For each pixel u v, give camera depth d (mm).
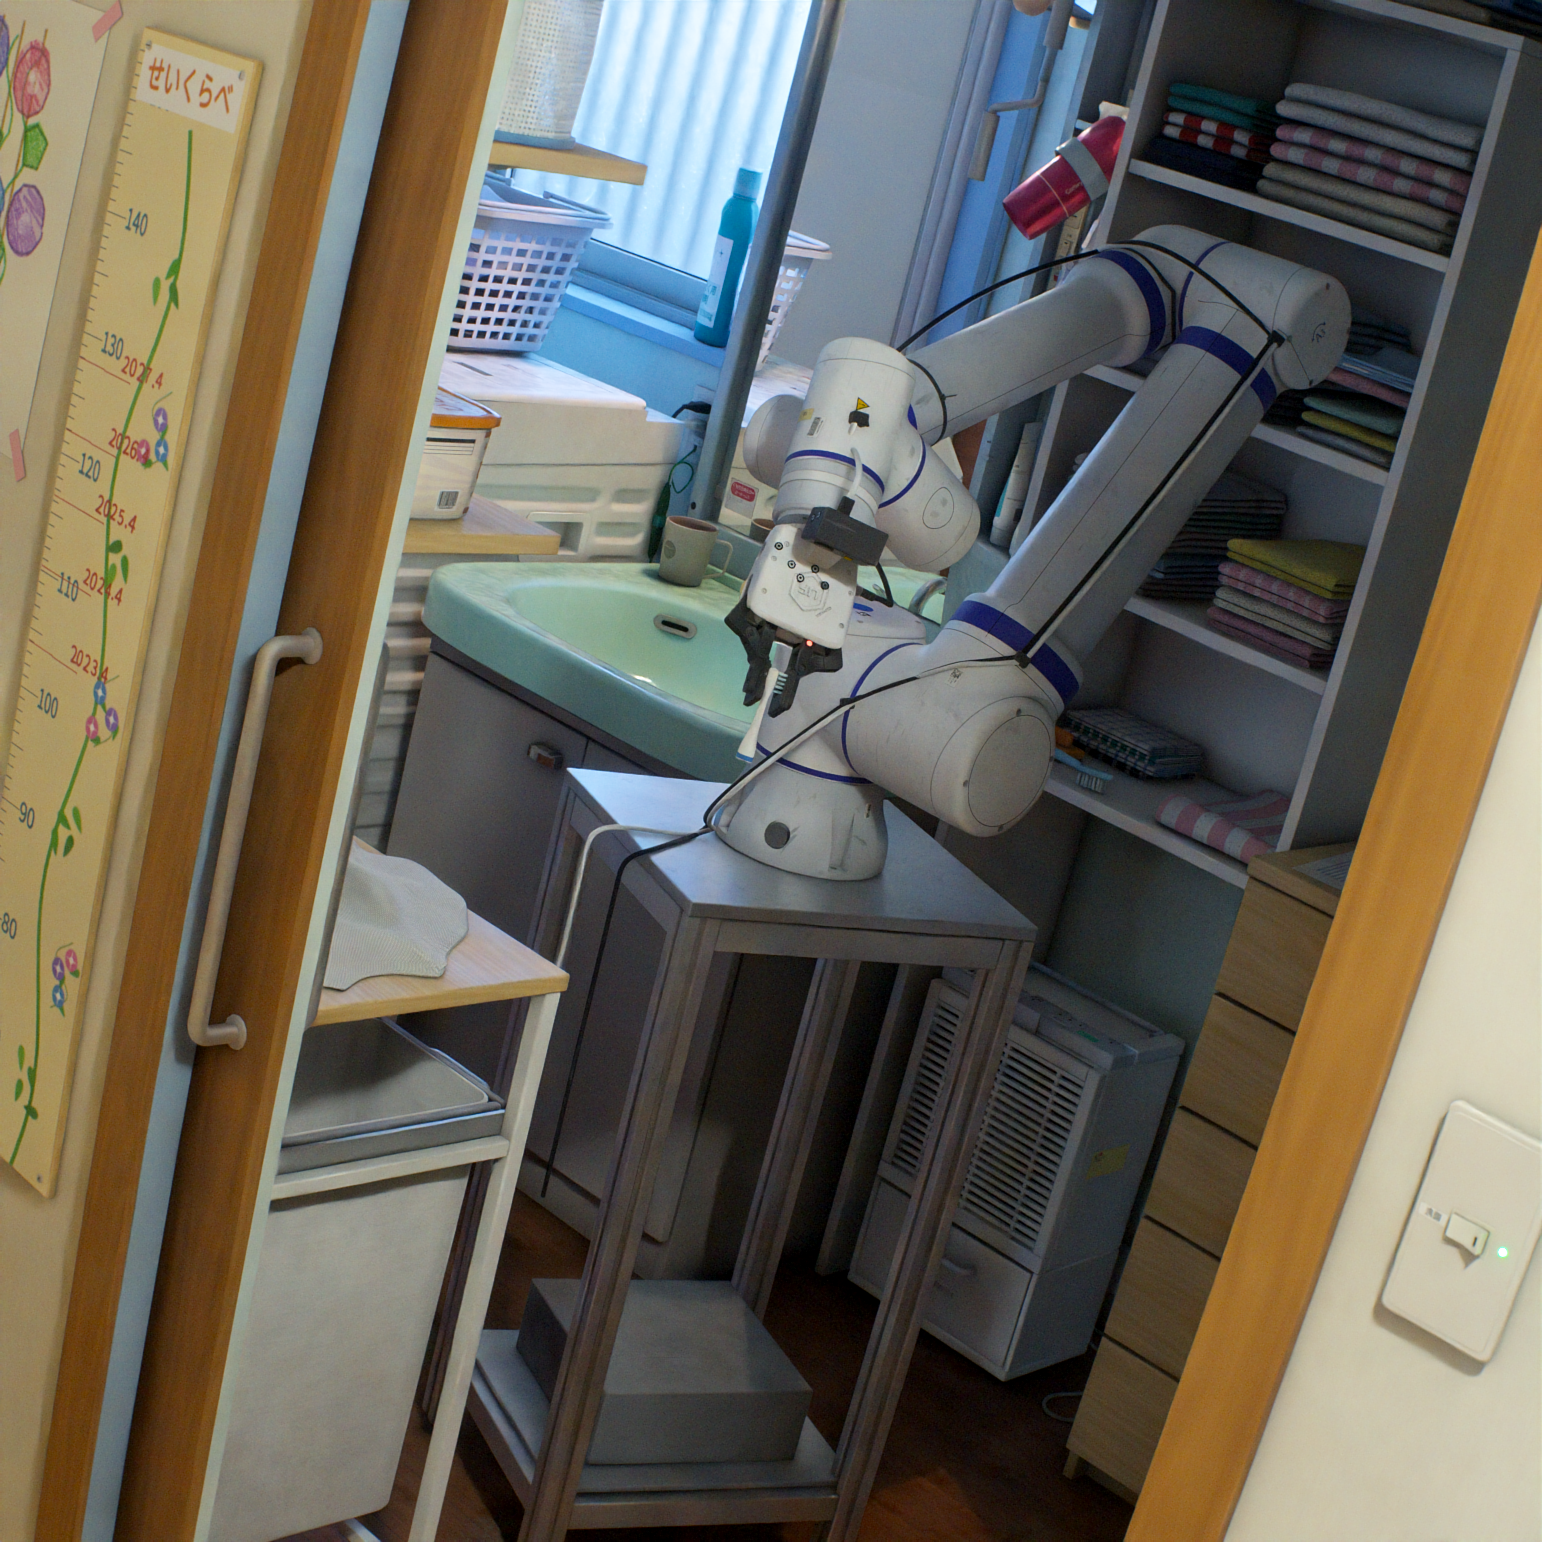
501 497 4308
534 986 2693
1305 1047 1514
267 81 2138
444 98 2065
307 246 2093
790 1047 3938
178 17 2220
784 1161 3464
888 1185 4031
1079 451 3796
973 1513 3542
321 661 2192
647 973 3884
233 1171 2308
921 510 2708
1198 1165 3500
